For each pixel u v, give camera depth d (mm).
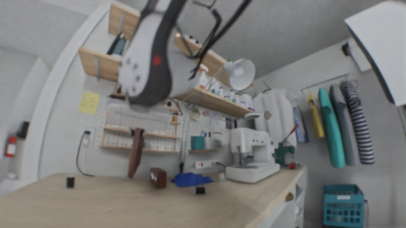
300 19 823
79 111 458
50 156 321
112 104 274
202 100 897
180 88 210
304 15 773
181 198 343
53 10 523
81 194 224
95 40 558
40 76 1058
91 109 502
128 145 577
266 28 1001
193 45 818
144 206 256
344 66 887
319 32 892
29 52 784
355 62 784
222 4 815
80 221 125
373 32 320
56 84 381
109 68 495
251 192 382
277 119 1125
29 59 803
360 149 500
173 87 183
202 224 199
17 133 710
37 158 270
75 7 518
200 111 915
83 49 358
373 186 497
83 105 477
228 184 514
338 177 788
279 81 1571
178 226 188
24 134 784
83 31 494
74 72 462
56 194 171
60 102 397
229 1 785
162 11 117
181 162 743
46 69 1161
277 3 736
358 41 436
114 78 580
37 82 1019
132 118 315
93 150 469
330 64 1021
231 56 1439
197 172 836
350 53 824
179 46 822
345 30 753
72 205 161
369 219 417
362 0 416
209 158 941
